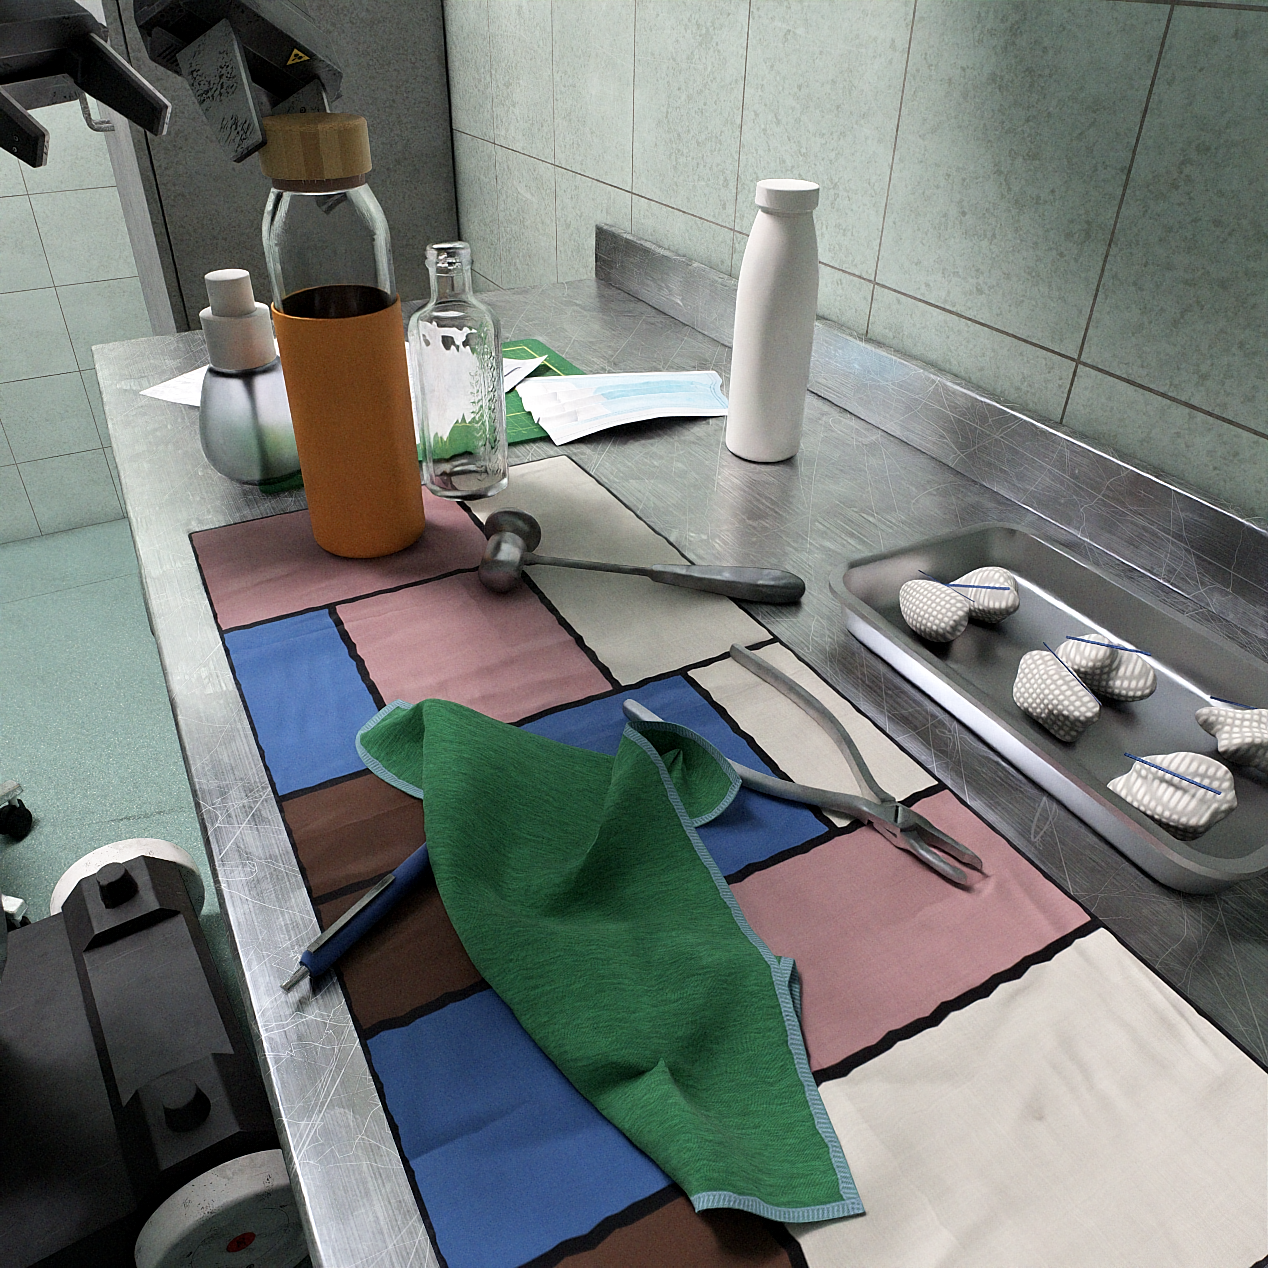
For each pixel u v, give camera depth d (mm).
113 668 1959
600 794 414
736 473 690
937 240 683
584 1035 305
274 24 457
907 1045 324
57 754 1742
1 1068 1063
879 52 681
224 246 1371
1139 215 545
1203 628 485
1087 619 536
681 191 951
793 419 689
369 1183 283
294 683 479
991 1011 335
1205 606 555
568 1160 290
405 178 1443
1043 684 449
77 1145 995
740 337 663
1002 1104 306
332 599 543
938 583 514
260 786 420
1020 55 583
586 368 863
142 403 781
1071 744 453
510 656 501
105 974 1146
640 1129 287
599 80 1030
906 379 721
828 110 742
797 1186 282
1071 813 417
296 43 476
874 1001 338
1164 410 565
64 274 2137
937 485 682
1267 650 522
